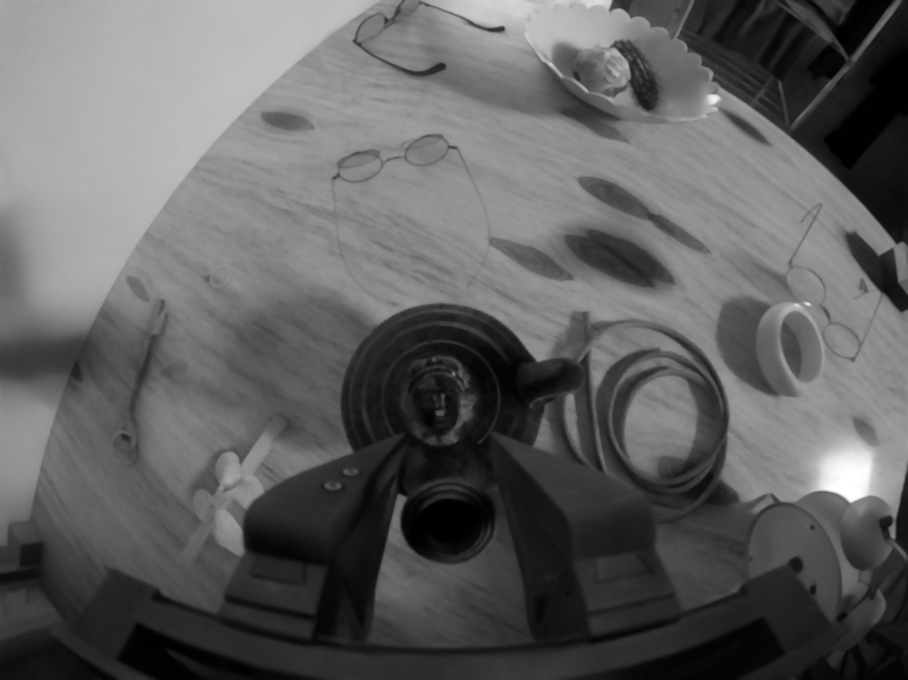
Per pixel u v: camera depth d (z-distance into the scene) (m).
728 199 0.304
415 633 0.207
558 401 0.251
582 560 0.062
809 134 1.154
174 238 0.286
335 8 0.340
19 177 0.130
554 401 0.251
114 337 0.260
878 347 0.264
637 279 0.277
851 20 0.480
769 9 0.595
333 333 0.263
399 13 0.349
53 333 0.216
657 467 0.238
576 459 0.236
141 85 0.198
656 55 0.332
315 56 0.354
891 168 0.872
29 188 0.144
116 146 0.210
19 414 0.187
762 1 0.580
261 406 0.248
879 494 0.216
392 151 0.307
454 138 0.312
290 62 0.343
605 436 0.245
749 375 0.256
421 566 0.221
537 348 0.261
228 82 0.285
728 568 0.213
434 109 0.323
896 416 0.240
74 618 0.175
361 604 0.083
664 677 0.050
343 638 0.063
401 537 0.226
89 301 0.251
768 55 0.755
